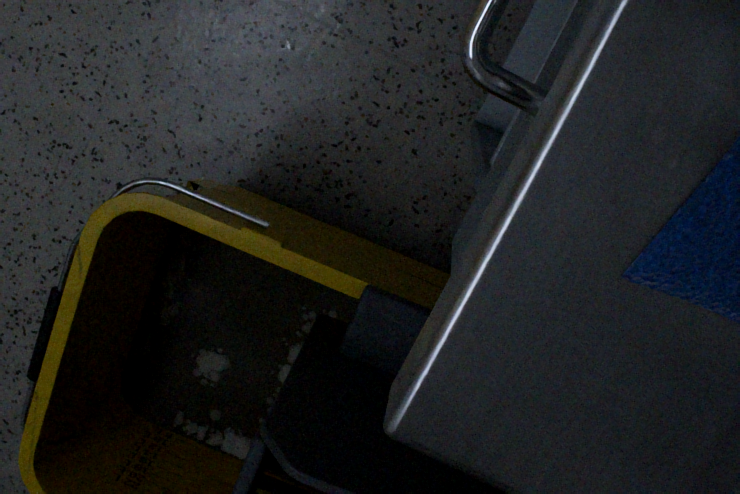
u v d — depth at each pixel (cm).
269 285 100.4
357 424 65.7
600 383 21.6
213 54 110.5
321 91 110.3
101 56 111.8
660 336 21.2
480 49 30.3
